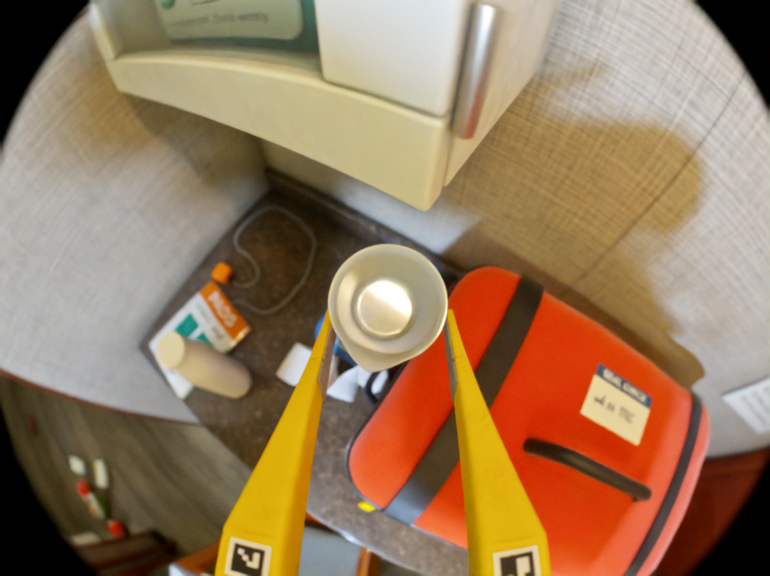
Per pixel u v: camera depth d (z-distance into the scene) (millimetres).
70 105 174
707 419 223
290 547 77
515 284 293
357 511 381
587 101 190
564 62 176
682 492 187
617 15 115
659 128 162
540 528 75
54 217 224
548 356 258
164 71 131
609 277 317
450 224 428
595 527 187
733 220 155
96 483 1011
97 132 234
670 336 308
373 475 221
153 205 385
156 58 126
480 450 104
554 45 169
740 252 164
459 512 204
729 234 166
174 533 993
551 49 173
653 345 343
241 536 73
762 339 180
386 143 102
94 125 224
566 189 273
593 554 174
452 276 496
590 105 191
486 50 62
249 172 545
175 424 1260
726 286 198
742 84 75
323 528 951
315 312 508
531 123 241
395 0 55
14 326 191
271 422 432
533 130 246
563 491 207
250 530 75
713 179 151
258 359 472
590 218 279
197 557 372
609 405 236
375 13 61
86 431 1144
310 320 502
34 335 232
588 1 121
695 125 135
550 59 181
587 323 276
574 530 188
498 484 91
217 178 481
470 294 288
